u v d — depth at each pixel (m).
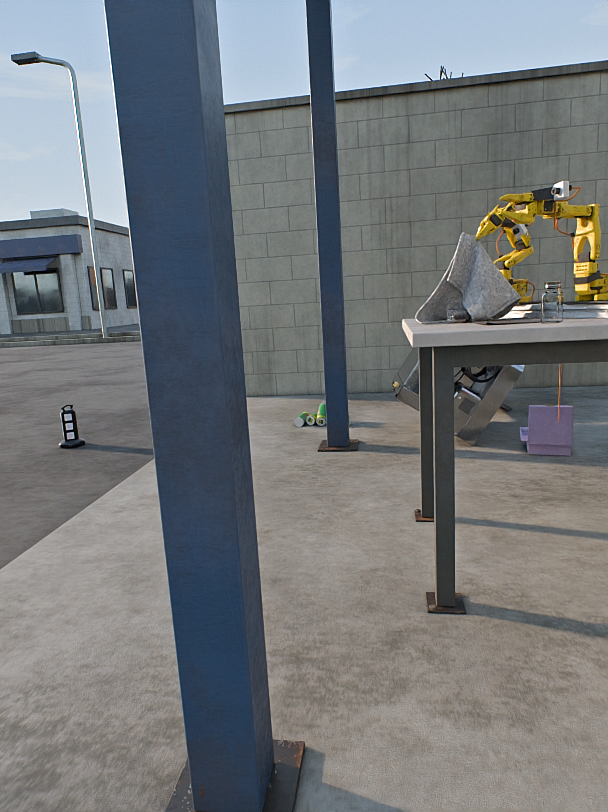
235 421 0.836
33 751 1.111
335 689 1.236
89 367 8.463
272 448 3.261
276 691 1.240
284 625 1.489
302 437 3.477
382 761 1.039
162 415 0.809
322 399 4.717
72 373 7.786
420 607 1.536
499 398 2.990
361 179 4.563
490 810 0.929
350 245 4.678
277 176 4.657
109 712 1.206
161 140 0.733
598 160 4.282
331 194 2.901
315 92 2.815
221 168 0.800
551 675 1.240
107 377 7.099
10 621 1.586
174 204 0.747
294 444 3.322
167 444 0.817
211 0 0.774
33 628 1.544
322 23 2.749
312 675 1.286
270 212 4.723
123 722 1.174
